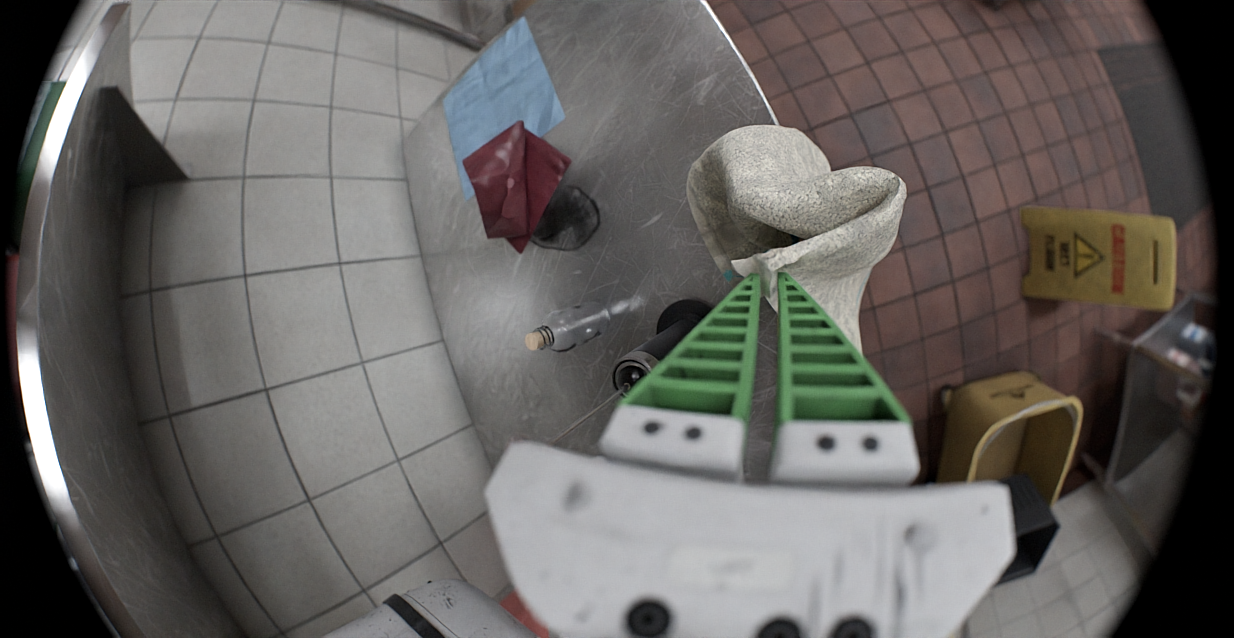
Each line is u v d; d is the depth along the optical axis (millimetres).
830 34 824
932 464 814
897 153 805
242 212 285
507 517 61
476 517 468
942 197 745
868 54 773
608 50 314
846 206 147
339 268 411
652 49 291
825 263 148
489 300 455
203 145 219
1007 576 259
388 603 138
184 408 167
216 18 180
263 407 266
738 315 119
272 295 313
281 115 338
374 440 385
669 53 283
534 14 355
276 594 165
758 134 209
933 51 634
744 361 94
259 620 121
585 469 69
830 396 72
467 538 438
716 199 274
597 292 363
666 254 319
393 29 555
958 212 720
